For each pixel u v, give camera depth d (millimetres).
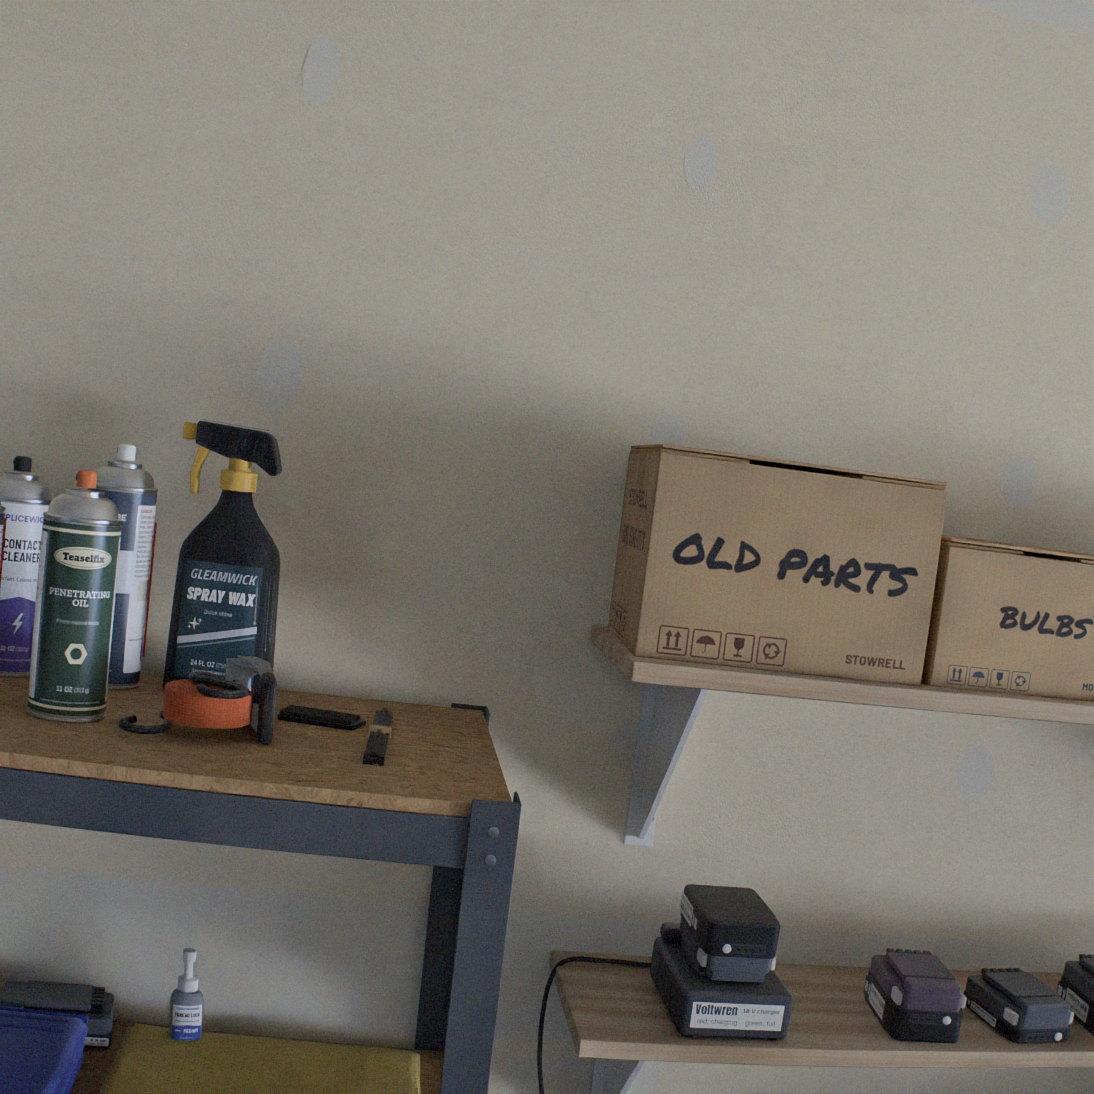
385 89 1364
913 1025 1302
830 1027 1325
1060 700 1267
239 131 1346
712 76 1412
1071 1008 1409
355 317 1380
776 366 1449
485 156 1385
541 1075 1402
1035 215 1478
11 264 1323
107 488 1236
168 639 1274
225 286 1358
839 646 1237
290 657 1399
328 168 1363
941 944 1534
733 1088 1513
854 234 1449
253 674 1167
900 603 1241
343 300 1377
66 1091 1182
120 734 1082
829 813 1500
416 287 1387
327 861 1423
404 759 1139
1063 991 1434
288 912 1420
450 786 1066
